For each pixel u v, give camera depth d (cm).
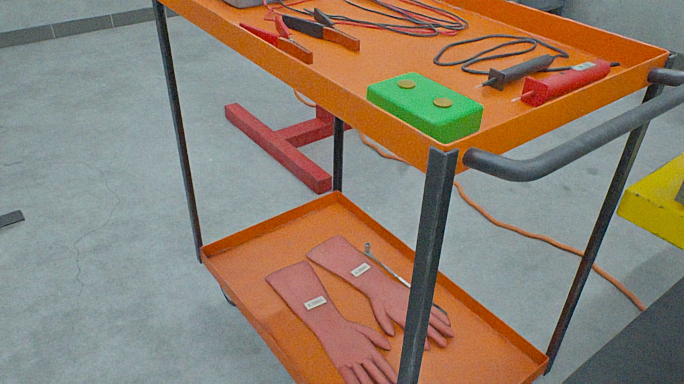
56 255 161.1
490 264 162.5
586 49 84.3
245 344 136.3
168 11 337.5
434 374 114.6
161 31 104.8
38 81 259.4
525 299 151.2
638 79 72.3
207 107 241.5
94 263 158.8
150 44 302.2
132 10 324.0
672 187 82.9
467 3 99.7
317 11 91.9
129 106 240.5
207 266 137.9
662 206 78.9
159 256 161.9
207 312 144.6
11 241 165.7
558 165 51.8
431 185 54.7
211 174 198.2
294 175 198.9
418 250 60.3
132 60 283.0
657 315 125.1
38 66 273.8
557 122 63.9
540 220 180.6
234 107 229.2
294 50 79.8
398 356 118.1
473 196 190.9
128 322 141.2
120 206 181.3
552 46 85.2
